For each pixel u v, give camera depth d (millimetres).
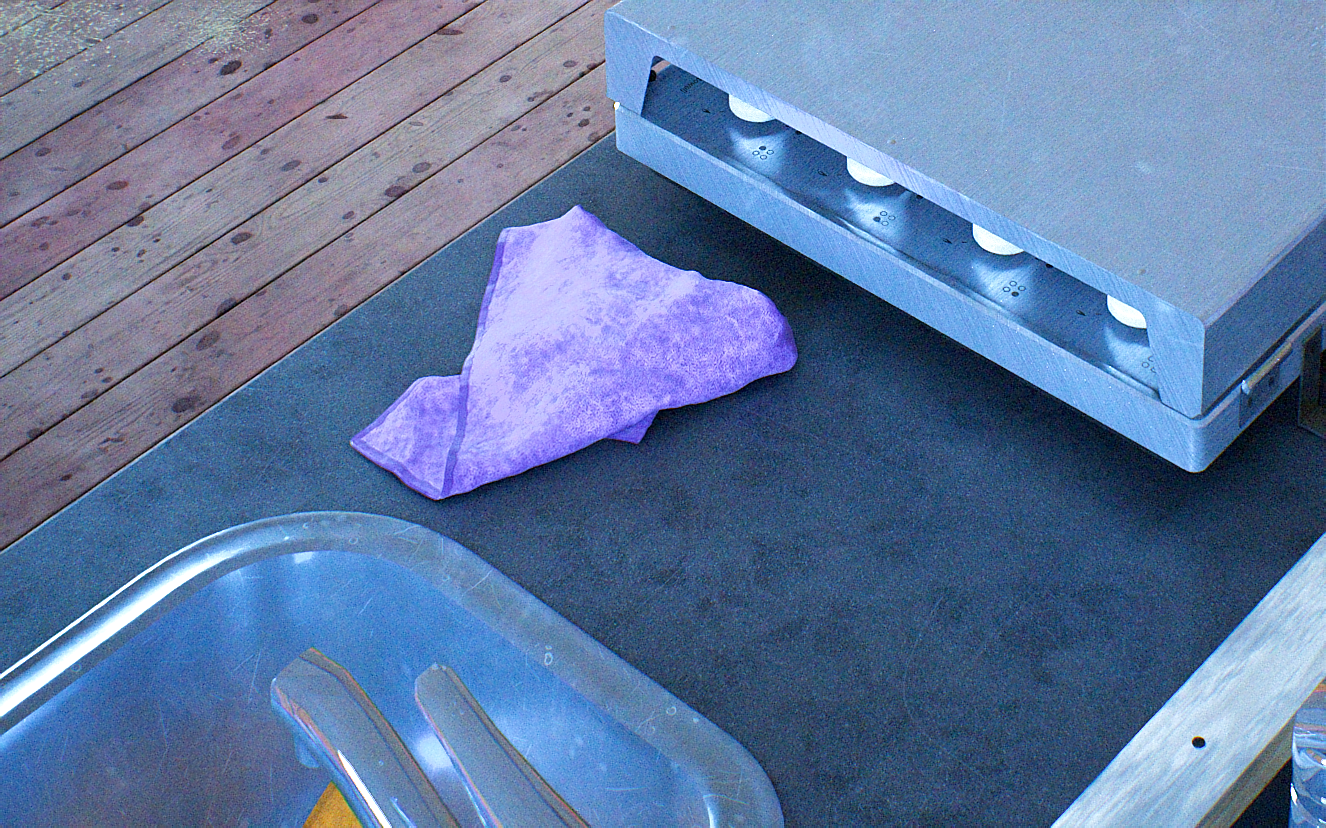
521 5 4121
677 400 1669
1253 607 1544
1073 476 1633
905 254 1706
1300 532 1591
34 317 3551
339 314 3544
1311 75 1737
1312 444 1651
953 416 1677
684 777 1455
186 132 3875
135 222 3708
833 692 1499
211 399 3416
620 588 1565
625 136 1840
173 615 1557
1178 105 1714
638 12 1809
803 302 1768
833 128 1702
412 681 1598
